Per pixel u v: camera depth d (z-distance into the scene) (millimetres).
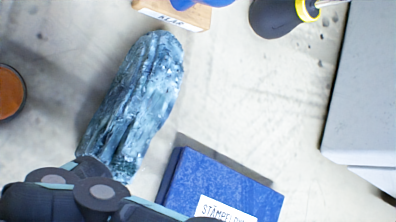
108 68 286
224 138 345
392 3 401
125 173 251
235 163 352
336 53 438
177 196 297
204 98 334
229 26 350
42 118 258
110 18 287
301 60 404
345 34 437
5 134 244
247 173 360
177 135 318
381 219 491
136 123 254
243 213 333
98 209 142
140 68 267
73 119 271
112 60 288
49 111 261
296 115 398
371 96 382
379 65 388
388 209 502
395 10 395
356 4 438
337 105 410
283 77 388
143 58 271
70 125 269
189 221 147
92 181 156
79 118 273
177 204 297
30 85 254
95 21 280
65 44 268
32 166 254
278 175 382
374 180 429
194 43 329
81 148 266
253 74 366
